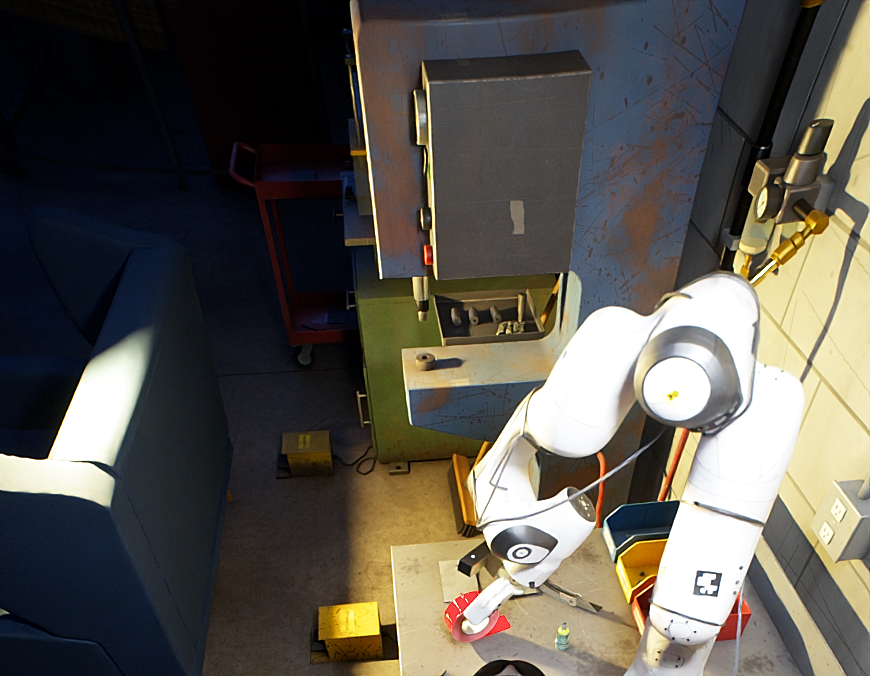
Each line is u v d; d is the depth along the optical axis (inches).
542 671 52.06
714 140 66.65
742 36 62.60
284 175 129.85
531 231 58.14
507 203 56.37
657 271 66.49
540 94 51.68
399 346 110.09
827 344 51.78
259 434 133.16
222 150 210.17
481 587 57.84
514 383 73.45
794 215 50.76
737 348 28.79
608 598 56.91
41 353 152.01
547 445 36.06
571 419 33.97
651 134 58.35
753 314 30.41
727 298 29.50
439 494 121.59
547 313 95.19
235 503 119.97
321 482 123.76
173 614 76.55
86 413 66.58
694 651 42.32
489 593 46.87
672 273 66.81
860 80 48.94
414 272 63.86
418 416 75.03
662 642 42.63
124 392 69.56
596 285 66.76
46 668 76.12
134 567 66.03
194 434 91.51
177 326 87.02
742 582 38.27
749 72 61.22
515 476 43.03
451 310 83.63
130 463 66.32
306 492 121.94
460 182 54.89
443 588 57.61
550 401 34.34
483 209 56.48
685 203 62.40
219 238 192.14
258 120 206.16
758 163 52.98
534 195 56.19
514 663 51.28
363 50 52.70
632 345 31.20
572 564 59.54
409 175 58.15
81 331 97.18
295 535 114.71
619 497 87.12
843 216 49.57
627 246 64.43
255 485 123.17
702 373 27.93
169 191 212.08
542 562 45.46
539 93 51.64
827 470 53.07
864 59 48.86
